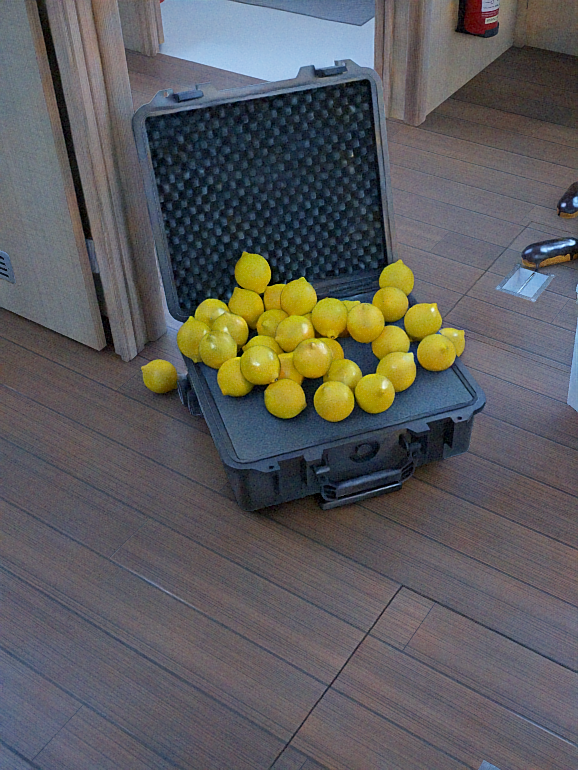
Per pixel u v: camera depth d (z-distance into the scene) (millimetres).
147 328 1863
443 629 1369
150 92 2739
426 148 2436
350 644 1355
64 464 1640
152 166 1562
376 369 1570
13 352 1873
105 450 1662
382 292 1630
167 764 1231
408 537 1496
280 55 2903
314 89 1601
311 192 1669
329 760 1228
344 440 1448
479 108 2595
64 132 1693
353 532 1507
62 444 1676
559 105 2592
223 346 1517
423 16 2343
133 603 1420
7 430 1708
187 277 1659
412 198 2256
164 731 1265
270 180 1647
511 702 1280
